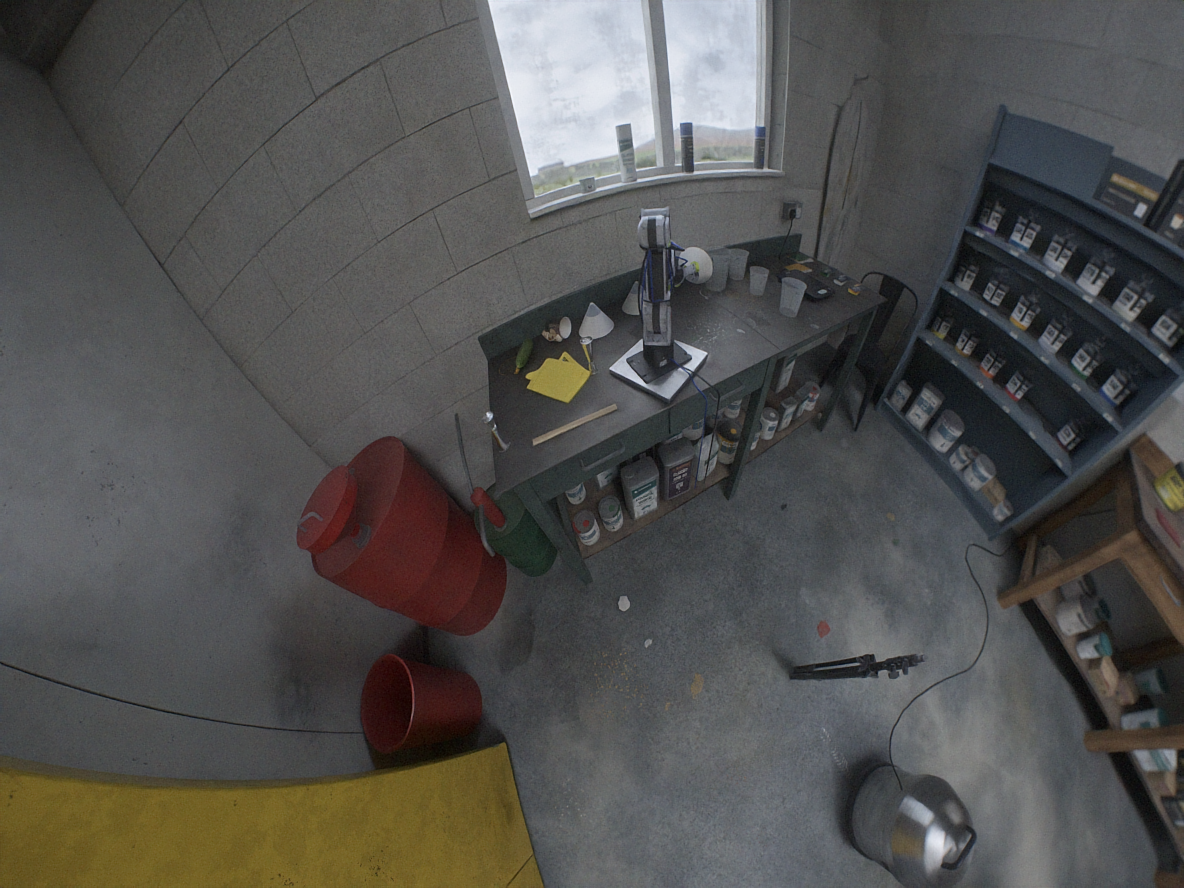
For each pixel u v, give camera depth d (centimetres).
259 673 36.5
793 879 42.7
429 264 77.5
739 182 98.6
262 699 34.0
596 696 104.3
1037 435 49.3
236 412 51.1
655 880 54.8
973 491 91.3
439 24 34.1
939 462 114.0
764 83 75.6
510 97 60.5
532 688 109.3
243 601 39.9
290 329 60.9
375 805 30.6
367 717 64.8
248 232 36.9
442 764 55.6
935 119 56.0
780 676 92.4
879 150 96.3
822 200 116.3
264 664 39.3
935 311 104.6
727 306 99.0
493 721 100.8
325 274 59.7
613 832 68.9
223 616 32.0
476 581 115.8
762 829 58.4
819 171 103.0
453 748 92.7
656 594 127.3
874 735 63.6
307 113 30.8
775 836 55.2
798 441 159.8
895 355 148.7
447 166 61.3
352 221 56.0
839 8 43.5
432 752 87.8
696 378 77.1
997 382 71.9
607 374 85.2
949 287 80.2
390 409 101.1
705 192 98.0
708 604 119.3
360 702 68.1
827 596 105.2
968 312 78.5
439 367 101.9
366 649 83.7
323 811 20.4
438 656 121.3
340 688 62.7
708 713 91.7
